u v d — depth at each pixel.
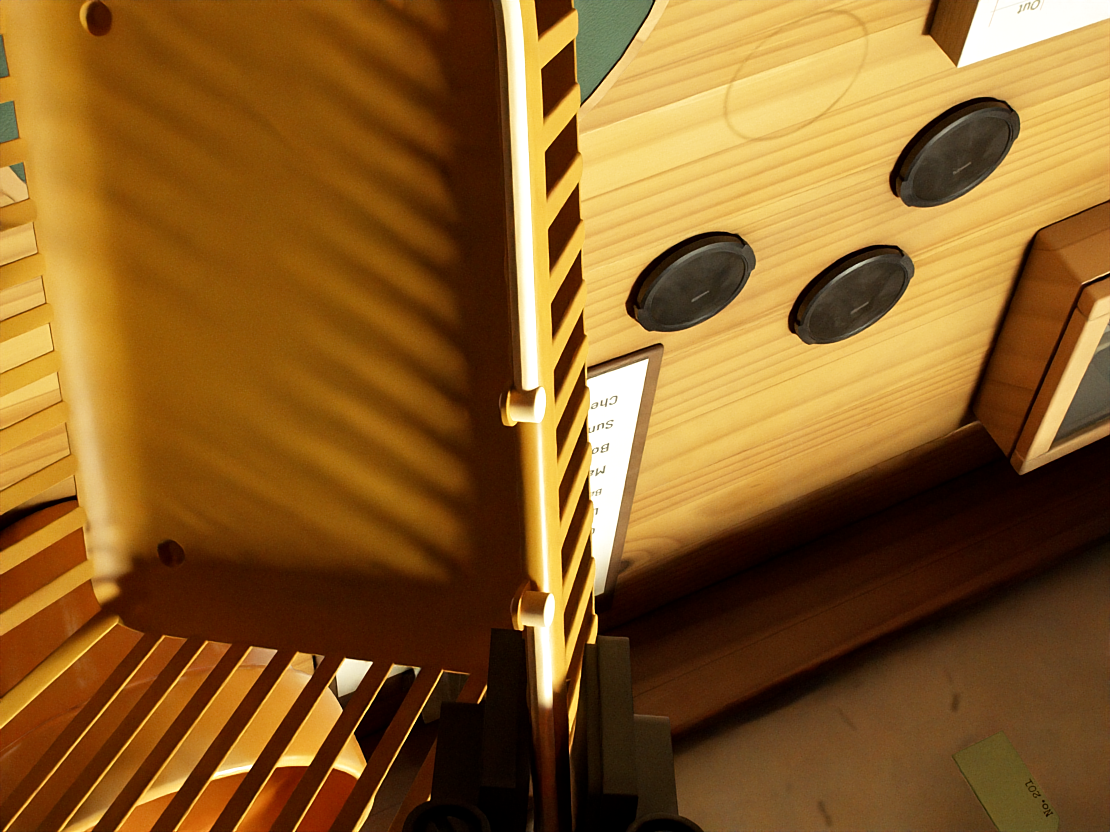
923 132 0.614
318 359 0.307
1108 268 0.709
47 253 0.307
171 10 0.289
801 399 0.751
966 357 0.798
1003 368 0.801
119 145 0.302
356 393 0.307
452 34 0.275
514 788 0.215
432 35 0.276
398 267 0.294
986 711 0.866
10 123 0.377
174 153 0.299
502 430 0.300
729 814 0.832
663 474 0.747
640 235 0.582
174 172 0.301
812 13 0.525
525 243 0.199
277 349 0.308
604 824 0.219
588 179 0.541
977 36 0.545
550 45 0.233
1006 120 0.620
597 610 0.831
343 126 0.287
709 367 0.685
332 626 0.324
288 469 0.318
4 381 0.301
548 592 0.222
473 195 0.285
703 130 0.549
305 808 0.280
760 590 0.881
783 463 0.799
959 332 0.771
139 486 0.330
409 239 0.292
